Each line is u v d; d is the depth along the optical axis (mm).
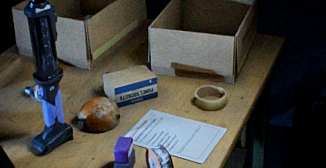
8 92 1563
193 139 1344
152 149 1204
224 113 1441
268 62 1671
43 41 1210
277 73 3353
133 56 1729
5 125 1422
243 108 1459
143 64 1682
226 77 1564
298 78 3295
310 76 3311
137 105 1486
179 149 1312
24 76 1640
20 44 1730
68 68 1674
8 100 1527
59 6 1897
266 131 1937
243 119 1418
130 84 1463
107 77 1495
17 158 1303
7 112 1475
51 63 1245
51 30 1213
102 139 1359
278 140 2777
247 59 1691
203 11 1820
